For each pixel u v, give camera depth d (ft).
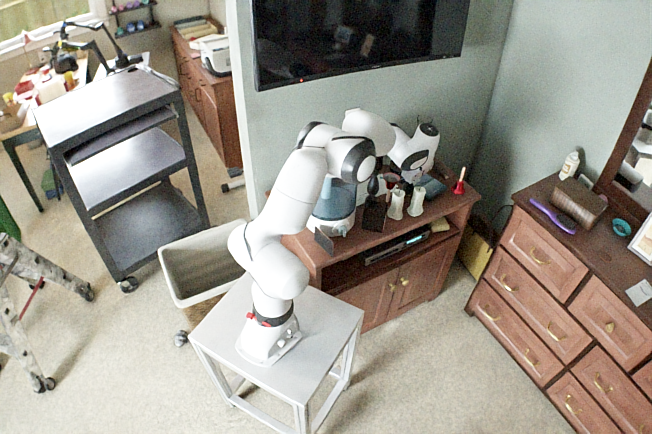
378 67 4.418
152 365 5.774
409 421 5.188
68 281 6.051
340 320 4.046
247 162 5.013
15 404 4.857
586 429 4.349
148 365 5.767
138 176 5.959
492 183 7.130
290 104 4.587
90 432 4.767
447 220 5.740
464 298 6.864
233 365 3.625
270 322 3.555
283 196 2.918
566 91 4.979
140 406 5.214
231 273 6.342
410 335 6.322
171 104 12.544
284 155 5.040
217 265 6.065
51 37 9.674
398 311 6.173
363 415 5.287
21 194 9.009
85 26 8.621
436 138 4.009
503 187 6.894
